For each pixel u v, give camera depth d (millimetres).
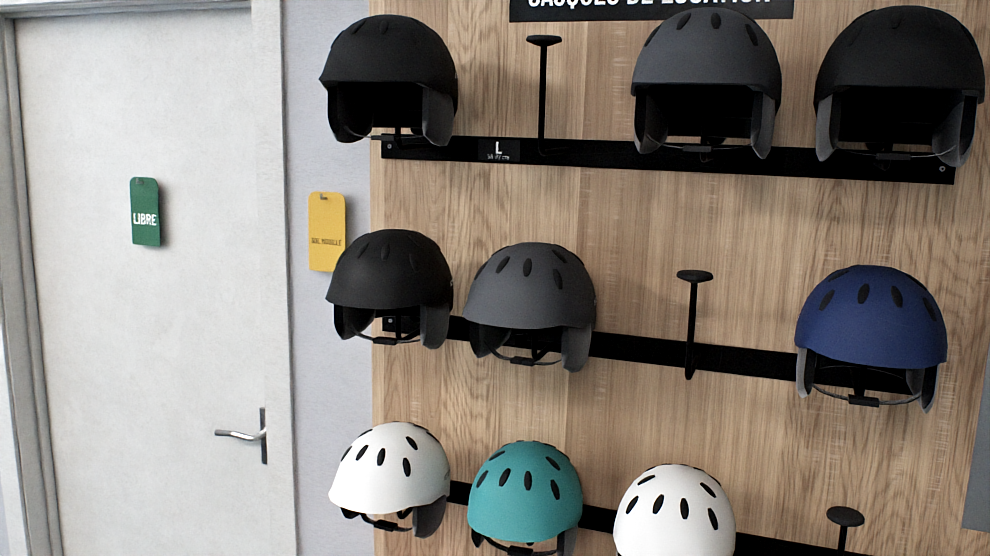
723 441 1500
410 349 1696
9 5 1939
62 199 2110
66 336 2194
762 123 1141
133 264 2063
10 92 2073
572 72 1476
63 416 2254
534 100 1510
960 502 1374
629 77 1442
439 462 1515
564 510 1366
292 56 1690
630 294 1512
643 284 1500
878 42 1036
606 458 1587
